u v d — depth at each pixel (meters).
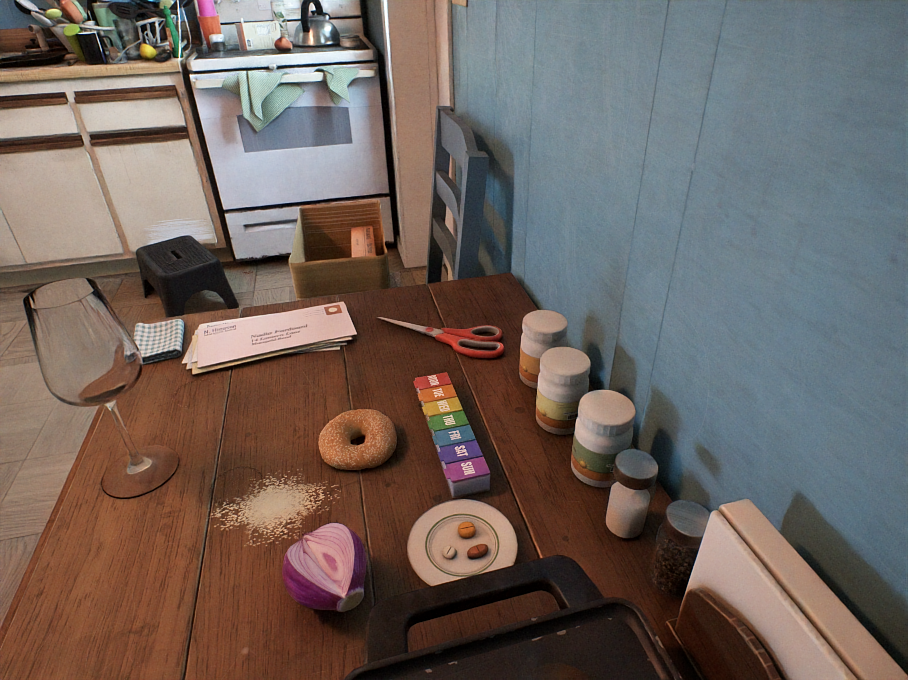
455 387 0.754
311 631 0.484
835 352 0.380
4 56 2.541
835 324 0.376
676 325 0.559
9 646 0.480
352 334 0.849
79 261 2.619
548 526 0.566
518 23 0.855
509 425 0.690
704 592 0.422
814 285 0.389
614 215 0.650
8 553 1.447
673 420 0.590
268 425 0.702
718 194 0.471
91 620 0.498
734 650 0.391
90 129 2.337
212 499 0.613
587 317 0.764
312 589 0.460
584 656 0.414
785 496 0.445
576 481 0.614
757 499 0.478
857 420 0.370
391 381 0.769
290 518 0.583
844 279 0.365
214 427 0.702
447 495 0.603
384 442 0.638
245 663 0.463
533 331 0.702
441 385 0.719
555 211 0.820
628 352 0.664
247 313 0.930
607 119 0.634
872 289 0.346
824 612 0.347
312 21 2.515
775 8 0.387
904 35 0.306
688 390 0.555
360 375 0.782
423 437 0.677
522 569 0.465
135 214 2.548
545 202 0.853
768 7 0.393
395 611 0.438
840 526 0.397
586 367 0.635
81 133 2.354
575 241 0.766
